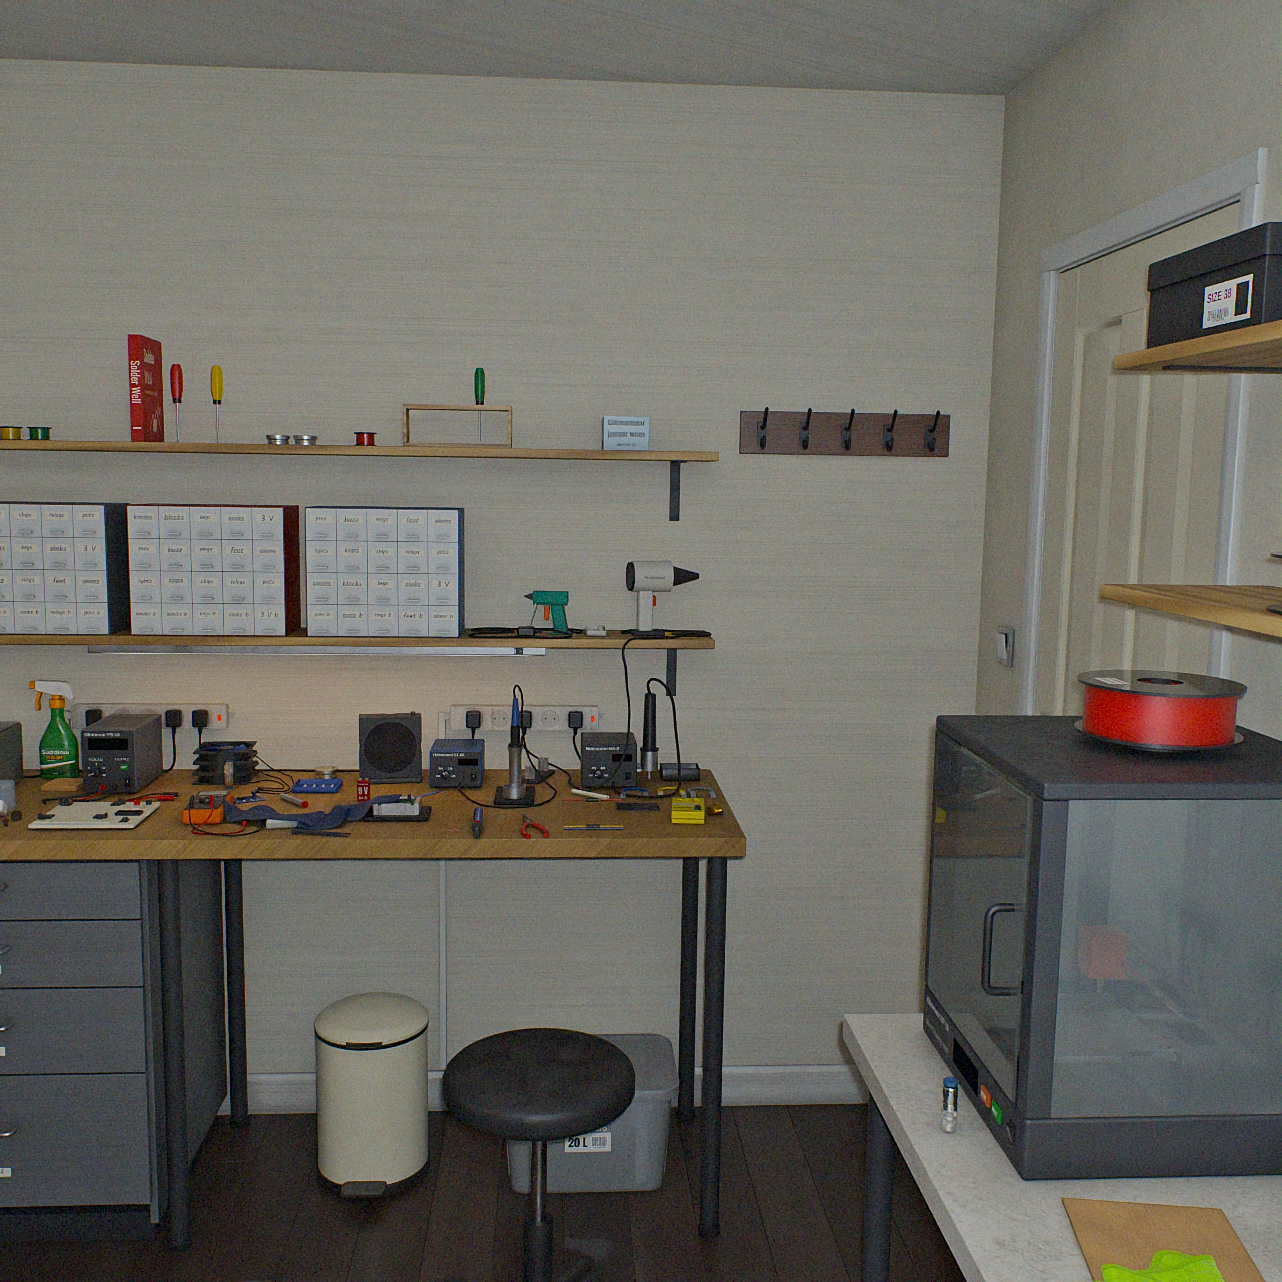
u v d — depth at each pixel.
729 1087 3.202
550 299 2.946
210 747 2.959
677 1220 2.709
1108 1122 1.436
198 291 2.892
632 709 3.079
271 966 3.100
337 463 2.960
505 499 2.996
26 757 2.998
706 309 2.972
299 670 3.014
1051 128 2.676
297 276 2.902
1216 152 2.003
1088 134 2.488
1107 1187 1.431
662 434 3.001
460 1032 3.152
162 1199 2.591
